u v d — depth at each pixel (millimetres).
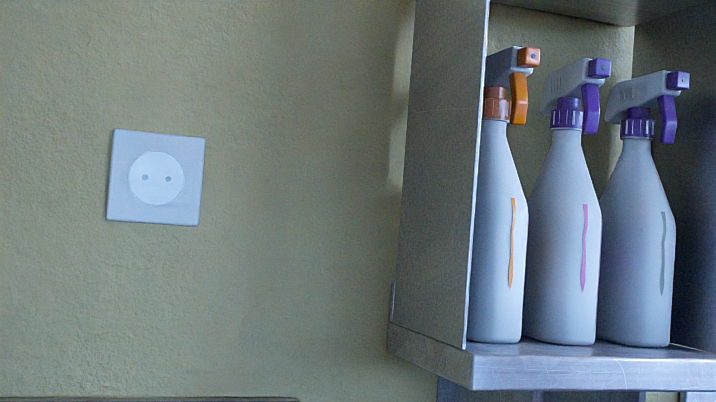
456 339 668
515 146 867
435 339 710
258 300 774
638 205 767
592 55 900
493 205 705
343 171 803
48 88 714
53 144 715
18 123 706
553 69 883
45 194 712
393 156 821
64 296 717
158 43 745
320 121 796
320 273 795
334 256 800
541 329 741
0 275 700
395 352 790
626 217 771
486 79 743
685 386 705
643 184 774
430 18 775
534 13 876
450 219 697
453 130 706
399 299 791
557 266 732
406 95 826
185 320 752
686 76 753
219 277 762
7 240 702
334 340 799
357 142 808
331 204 799
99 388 726
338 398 800
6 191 702
